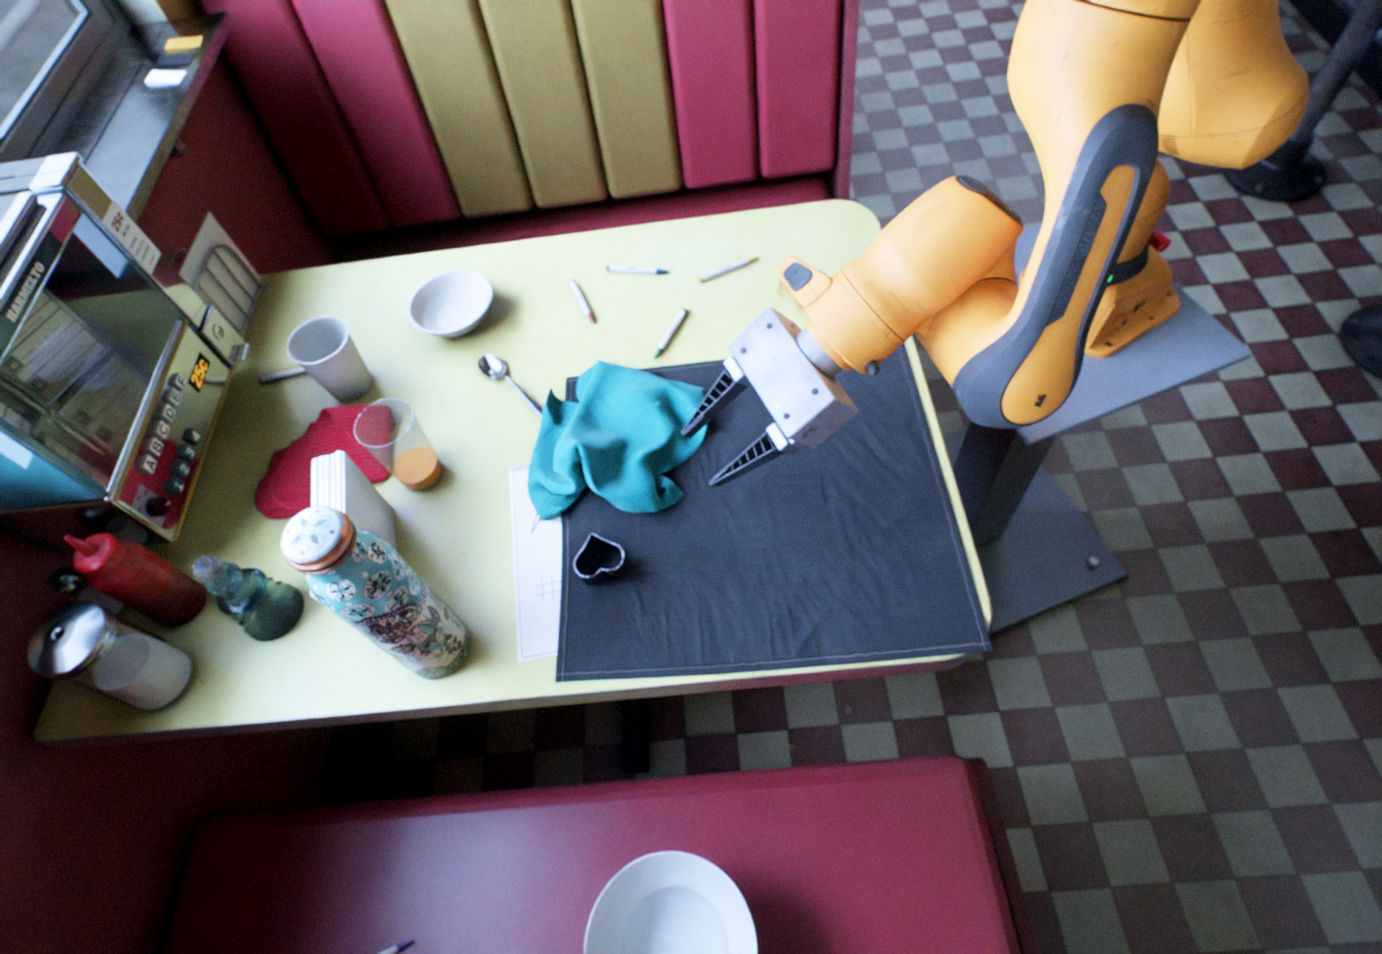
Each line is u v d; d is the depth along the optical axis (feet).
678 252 3.606
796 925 2.931
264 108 4.496
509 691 2.567
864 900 2.949
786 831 3.108
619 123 4.639
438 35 4.237
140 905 3.142
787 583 2.653
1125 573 5.021
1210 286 6.251
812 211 3.650
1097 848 4.253
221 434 3.328
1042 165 1.852
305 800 4.353
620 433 3.035
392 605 2.158
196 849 3.341
